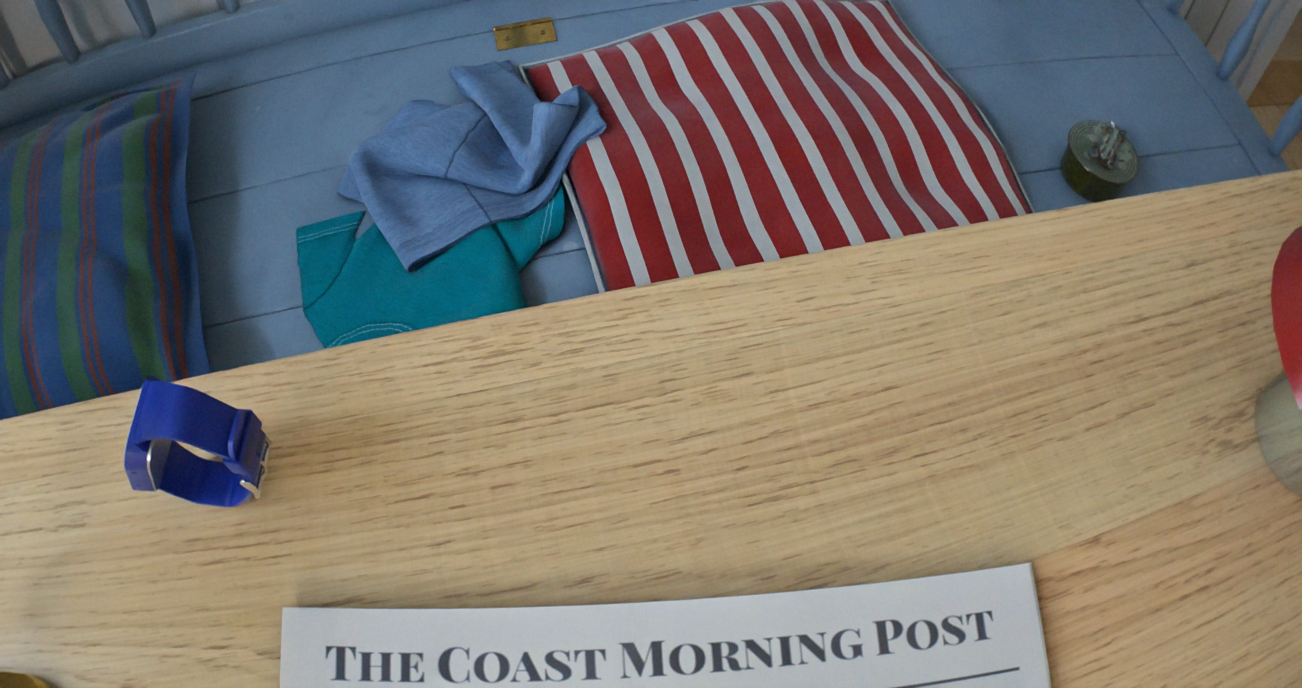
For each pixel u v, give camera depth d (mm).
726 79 806
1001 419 365
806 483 352
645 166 744
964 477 352
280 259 767
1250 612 317
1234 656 308
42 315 615
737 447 359
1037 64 901
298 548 337
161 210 719
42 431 358
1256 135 869
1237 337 385
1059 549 336
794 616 318
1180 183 825
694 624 317
